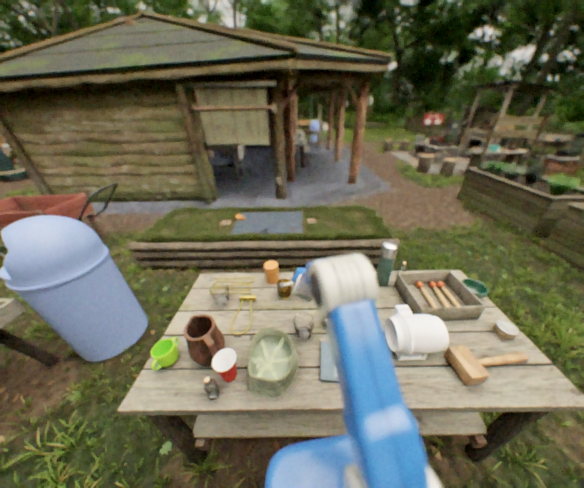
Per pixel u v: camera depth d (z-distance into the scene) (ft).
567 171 18.111
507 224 10.635
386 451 0.864
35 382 4.788
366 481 0.862
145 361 5.166
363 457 0.869
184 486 3.441
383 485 0.835
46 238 3.867
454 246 9.292
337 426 3.406
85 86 10.884
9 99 11.161
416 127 46.501
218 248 7.645
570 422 4.088
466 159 24.652
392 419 0.916
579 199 8.854
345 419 1.025
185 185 13.630
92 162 12.834
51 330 5.781
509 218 10.665
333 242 7.642
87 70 9.897
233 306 3.528
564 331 5.738
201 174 12.814
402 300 3.598
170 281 7.575
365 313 1.065
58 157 12.693
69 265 4.087
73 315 4.414
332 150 30.969
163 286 7.362
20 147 12.265
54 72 9.893
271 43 10.238
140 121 11.731
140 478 3.458
